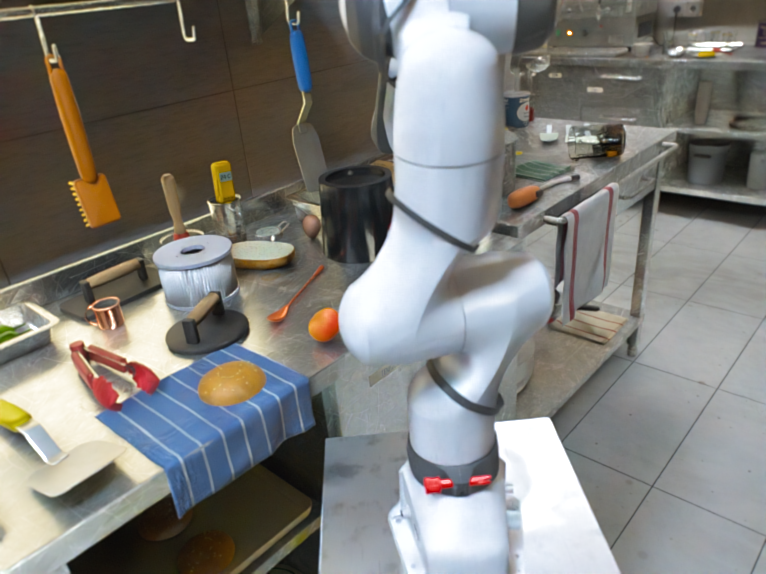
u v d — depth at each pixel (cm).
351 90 176.7
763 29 338.3
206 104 144.2
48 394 97.4
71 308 121.4
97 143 128.2
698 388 224.9
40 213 123.4
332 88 171.3
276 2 139.9
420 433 77.3
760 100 363.2
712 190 351.3
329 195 127.6
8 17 93.4
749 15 352.6
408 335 66.8
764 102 362.2
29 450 85.6
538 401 197.2
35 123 118.6
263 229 149.8
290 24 128.4
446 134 56.6
